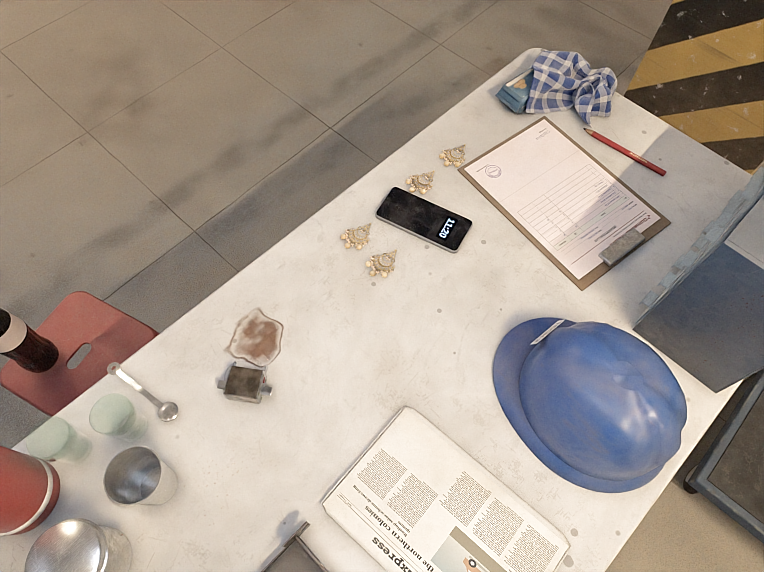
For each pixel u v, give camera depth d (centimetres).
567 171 102.6
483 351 86.4
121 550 69.7
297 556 72.5
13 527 70.0
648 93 170.7
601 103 108.0
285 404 82.2
